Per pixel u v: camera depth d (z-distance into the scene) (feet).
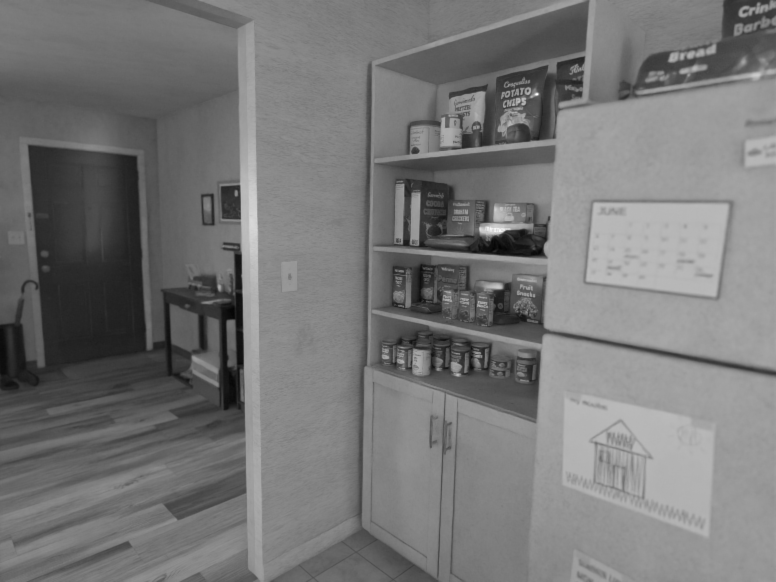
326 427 6.872
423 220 6.695
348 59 6.406
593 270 3.281
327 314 6.651
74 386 13.614
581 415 3.433
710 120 2.755
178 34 8.962
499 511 5.565
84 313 15.909
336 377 6.895
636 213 3.060
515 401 5.702
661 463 3.086
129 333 16.934
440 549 6.233
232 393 13.238
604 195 3.200
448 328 5.937
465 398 5.800
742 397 2.756
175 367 15.543
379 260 6.890
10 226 14.302
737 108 2.663
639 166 3.036
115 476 8.962
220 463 9.525
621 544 3.312
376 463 7.014
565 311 3.456
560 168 3.395
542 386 3.632
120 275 16.522
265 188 5.779
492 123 6.690
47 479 8.809
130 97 13.803
